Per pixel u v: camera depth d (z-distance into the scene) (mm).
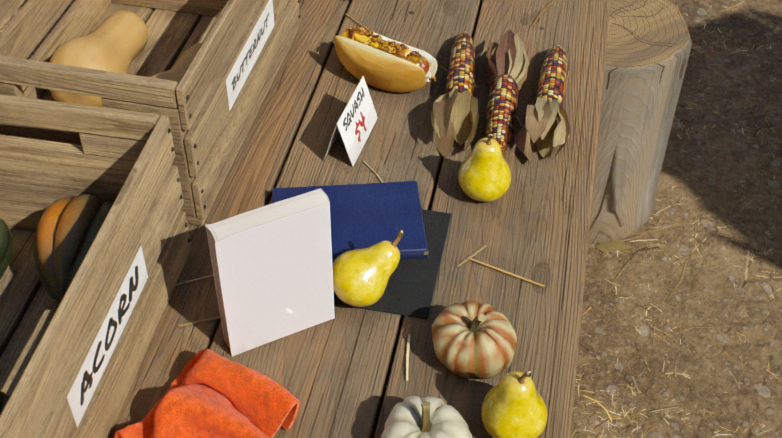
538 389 1162
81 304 984
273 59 1523
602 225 2534
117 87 1201
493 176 1332
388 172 1414
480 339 1138
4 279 1254
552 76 1503
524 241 1324
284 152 1442
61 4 1516
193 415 1073
